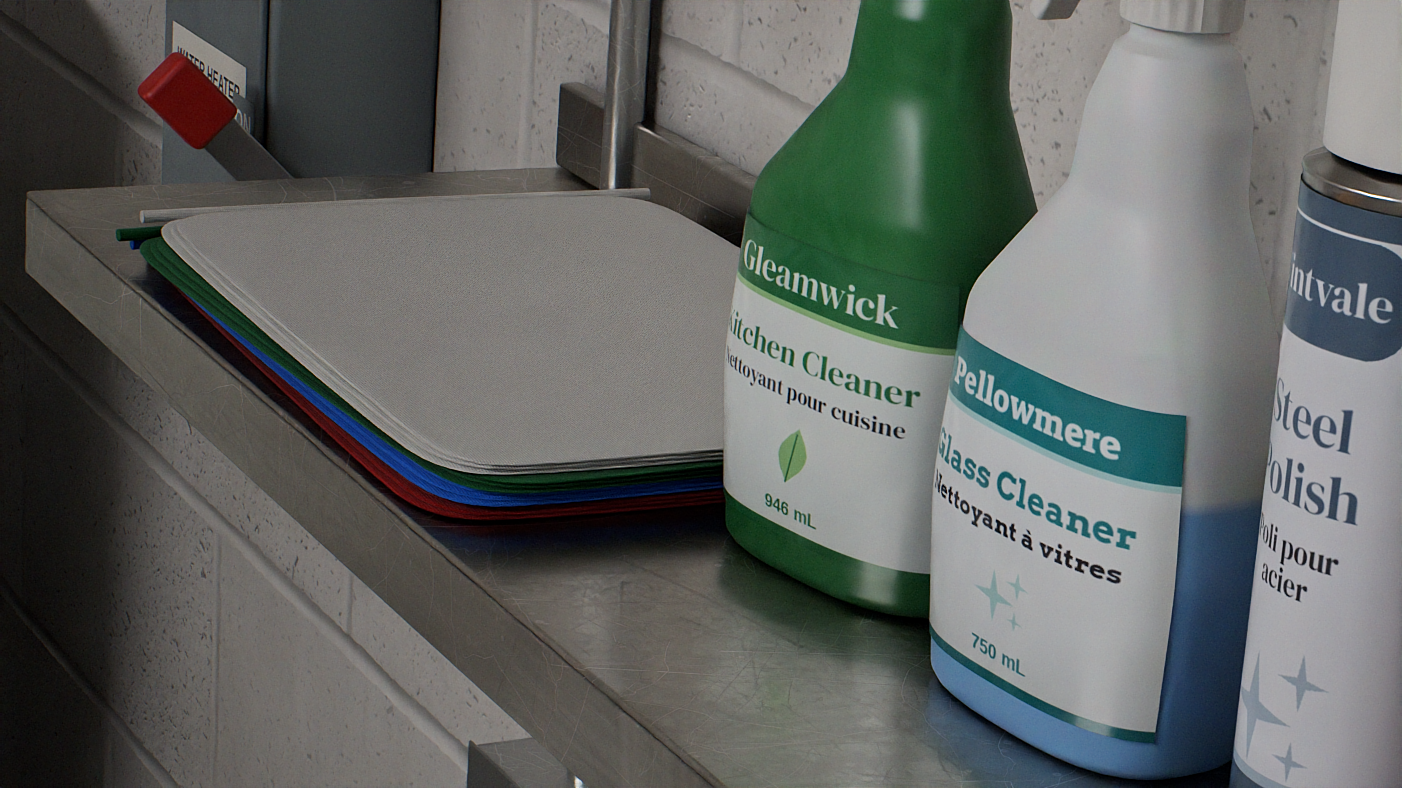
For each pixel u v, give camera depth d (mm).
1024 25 1271
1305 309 866
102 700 2275
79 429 2265
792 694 1020
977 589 1005
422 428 1149
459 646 1100
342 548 1178
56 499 2322
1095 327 957
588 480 1137
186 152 1768
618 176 1521
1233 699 989
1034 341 975
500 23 1653
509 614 1066
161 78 1623
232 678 2053
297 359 1218
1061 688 984
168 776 2172
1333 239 854
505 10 1647
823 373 1077
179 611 2125
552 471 1135
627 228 1417
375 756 1870
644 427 1175
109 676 2257
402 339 1240
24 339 2354
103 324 1378
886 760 982
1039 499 978
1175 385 950
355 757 1895
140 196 1461
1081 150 966
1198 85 946
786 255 1085
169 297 1329
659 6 1513
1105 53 1229
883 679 1039
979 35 1050
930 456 1064
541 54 1618
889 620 1086
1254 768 900
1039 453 976
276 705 1994
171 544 2127
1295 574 879
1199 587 965
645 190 1481
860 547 1082
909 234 1051
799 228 1080
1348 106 851
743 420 1112
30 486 2371
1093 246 960
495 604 1074
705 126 1486
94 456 2243
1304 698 884
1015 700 1000
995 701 1008
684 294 1334
